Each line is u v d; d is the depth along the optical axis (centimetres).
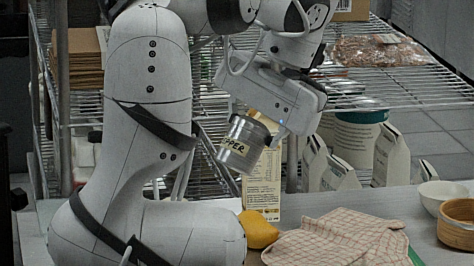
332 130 364.9
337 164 301.9
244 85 208.5
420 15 669.1
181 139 151.7
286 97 204.9
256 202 259.4
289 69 212.0
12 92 494.9
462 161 534.2
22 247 245.5
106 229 153.2
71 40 294.1
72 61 284.7
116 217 153.3
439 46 644.8
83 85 286.9
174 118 151.4
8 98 495.4
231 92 209.8
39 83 409.2
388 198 275.5
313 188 317.7
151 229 154.1
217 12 152.9
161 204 157.1
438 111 600.8
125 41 149.1
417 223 262.3
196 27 156.0
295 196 275.3
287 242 250.1
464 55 612.8
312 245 249.0
